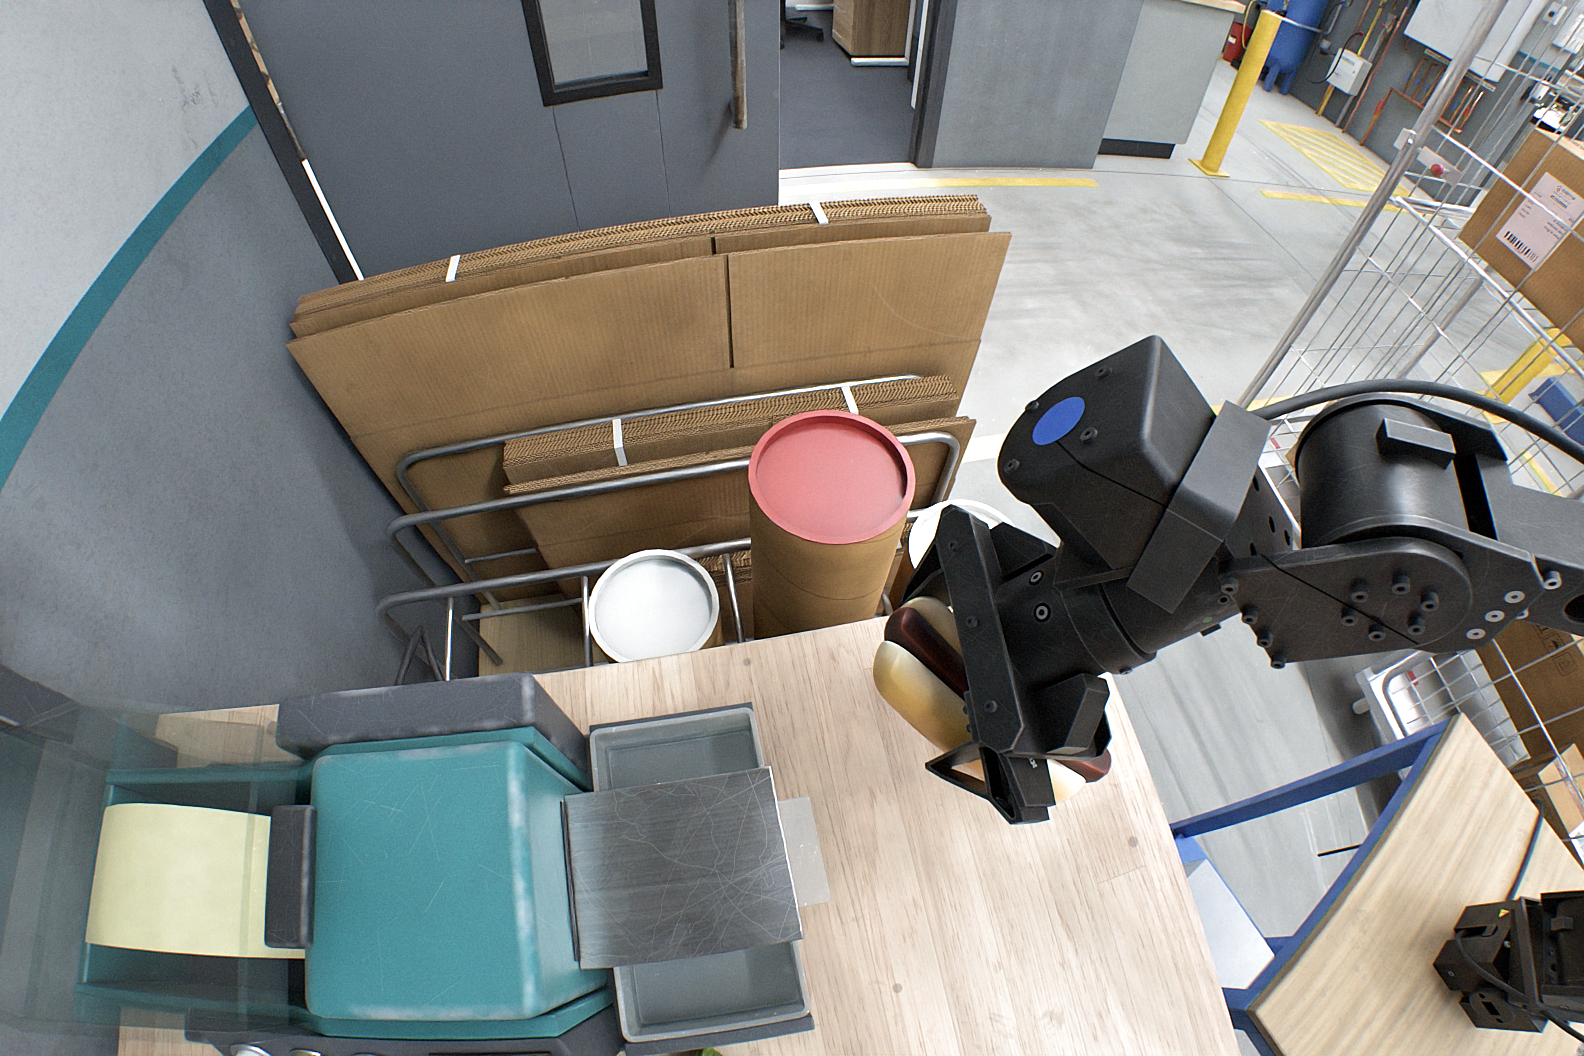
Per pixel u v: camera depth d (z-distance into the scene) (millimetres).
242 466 654
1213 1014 302
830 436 615
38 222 355
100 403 435
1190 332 2015
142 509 482
